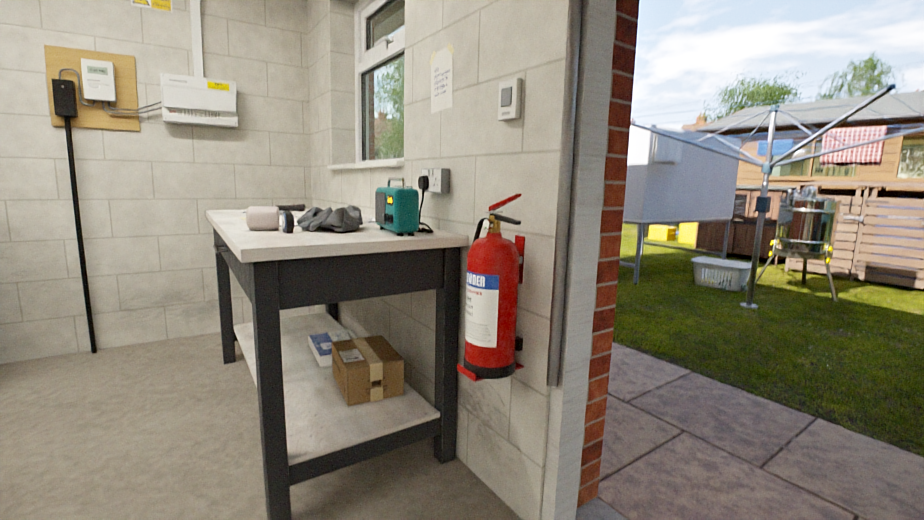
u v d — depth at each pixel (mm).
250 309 2946
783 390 2208
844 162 3866
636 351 2717
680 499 1414
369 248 1254
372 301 2226
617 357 2614
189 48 2524
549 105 1104
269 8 2731
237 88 2701
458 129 1458
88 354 2419
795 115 6448
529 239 1204
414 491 1430
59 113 2177
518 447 1310
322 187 2827
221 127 2684
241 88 2714
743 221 6326
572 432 1200
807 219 4175
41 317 2318
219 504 1336
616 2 1116
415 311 1824
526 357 1250
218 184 2723
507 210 1275
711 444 1736
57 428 1693
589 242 1117
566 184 1053
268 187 2896
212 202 2720
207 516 1285
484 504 1379
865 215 4887
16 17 2081
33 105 2172
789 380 2308
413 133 1726
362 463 1566
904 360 2625
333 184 2628
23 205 2209
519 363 1279
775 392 2185
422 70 1631
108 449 1579
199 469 1496
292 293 1188
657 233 8606
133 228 2503
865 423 1889
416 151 1716
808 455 1657
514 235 1256
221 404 1940
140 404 1909
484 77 1319
